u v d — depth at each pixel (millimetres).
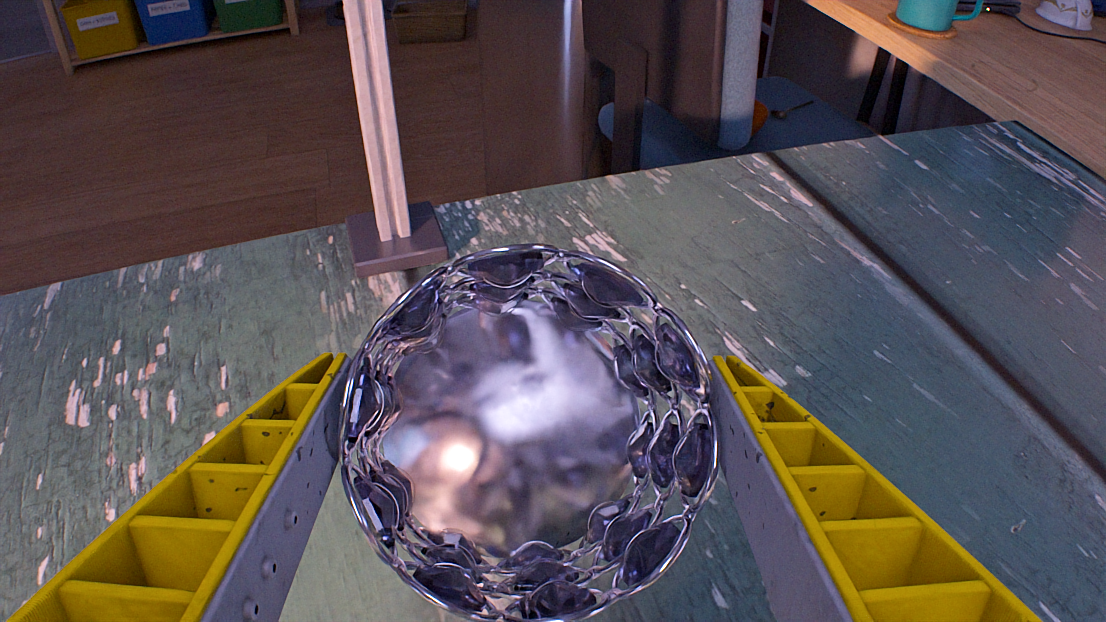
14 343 402
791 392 384
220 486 101
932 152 602
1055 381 391
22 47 3057
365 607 288
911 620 80
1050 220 526
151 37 2757
